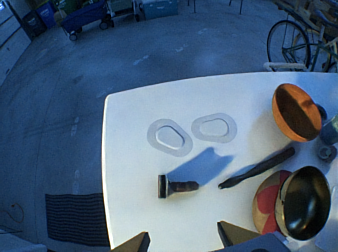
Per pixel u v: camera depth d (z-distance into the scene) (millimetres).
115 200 208
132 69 1577
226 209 191
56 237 790
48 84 1699
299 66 352
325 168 188
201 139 245
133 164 234
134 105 287
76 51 2002
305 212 123
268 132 240
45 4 2511
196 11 2300
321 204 108
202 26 1967
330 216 131
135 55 1699
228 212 188
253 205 165
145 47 1764
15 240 627
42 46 2610
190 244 171
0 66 2082
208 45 1703
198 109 272
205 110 270
